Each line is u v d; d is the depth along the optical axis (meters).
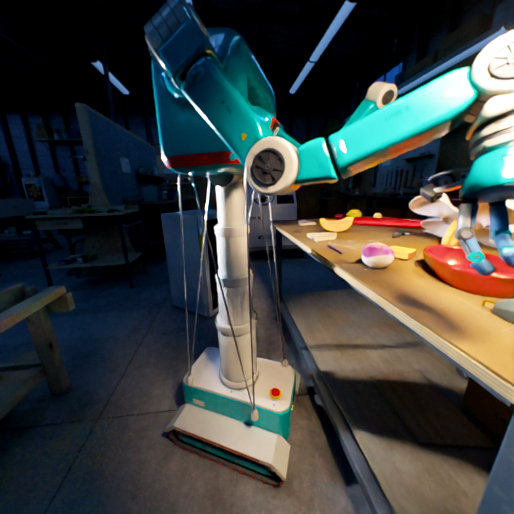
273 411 0.798
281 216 3.291
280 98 6.207
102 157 2.687
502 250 0.262
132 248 2.827
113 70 5.612
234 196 0.716
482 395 0.752
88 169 2.642
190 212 1.849
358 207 5.026
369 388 0.900
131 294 2.285
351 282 0.559
